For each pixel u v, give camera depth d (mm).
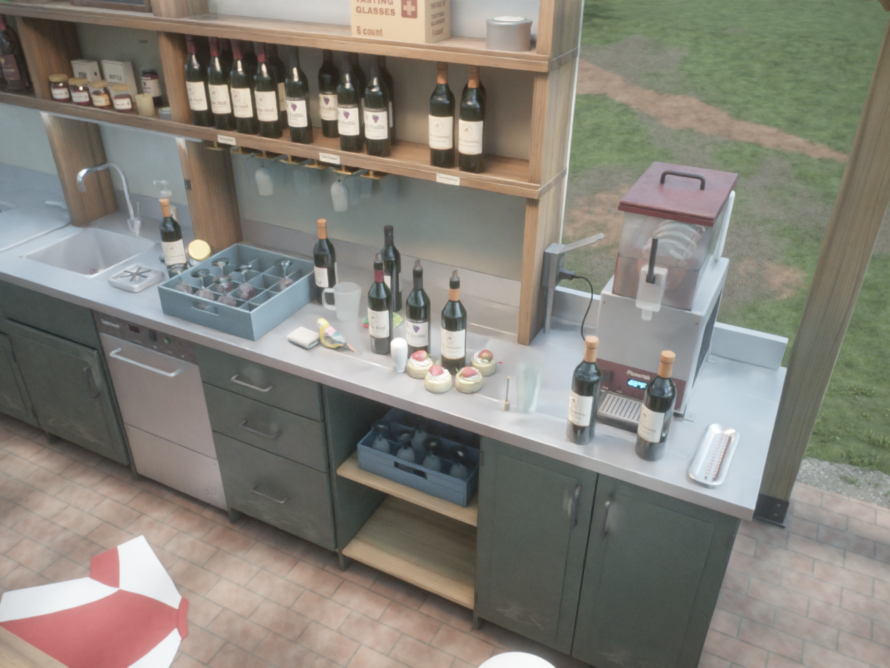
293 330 2435
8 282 2866
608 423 2006
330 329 2318
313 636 2492
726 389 2157
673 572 1957
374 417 2633
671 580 1974
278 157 2757
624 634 2154
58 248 3046
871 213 2268
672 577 1967
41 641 2465
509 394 2132
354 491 2637
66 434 3188
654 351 1975
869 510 3004
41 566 2744
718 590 1922
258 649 2449
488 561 2288
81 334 2797
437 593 2520
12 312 2958
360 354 2312
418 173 2223
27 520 2942
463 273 2612
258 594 2638
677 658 2100
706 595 1946
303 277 2530
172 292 2451
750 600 2623
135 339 2658
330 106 2428
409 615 2565
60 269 2819
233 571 2726
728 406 2087
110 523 2929
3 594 2629
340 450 2470
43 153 3388
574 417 1904
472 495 2358
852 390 3728
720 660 2419
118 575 2702
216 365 2466
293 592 2646
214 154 2783
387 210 2638
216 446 2692
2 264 2850
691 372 1956
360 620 2546
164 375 2593
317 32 2253
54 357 2926
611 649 2210
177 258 2690
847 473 3196
